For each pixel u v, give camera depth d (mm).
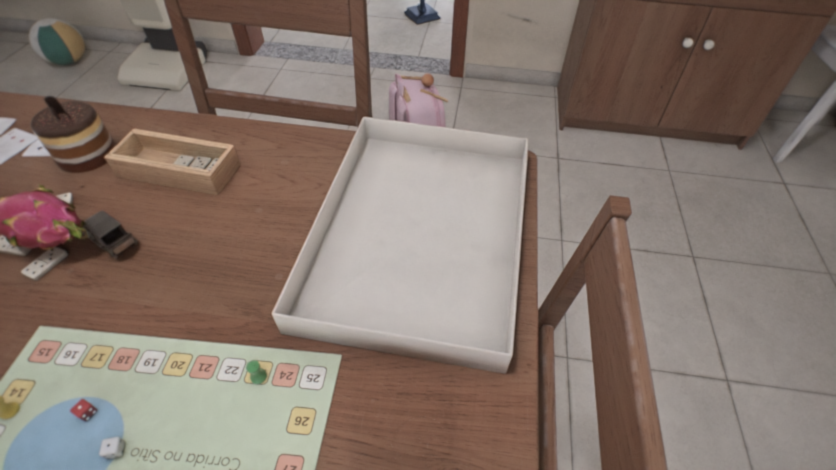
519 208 679
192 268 625
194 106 2136
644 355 412
